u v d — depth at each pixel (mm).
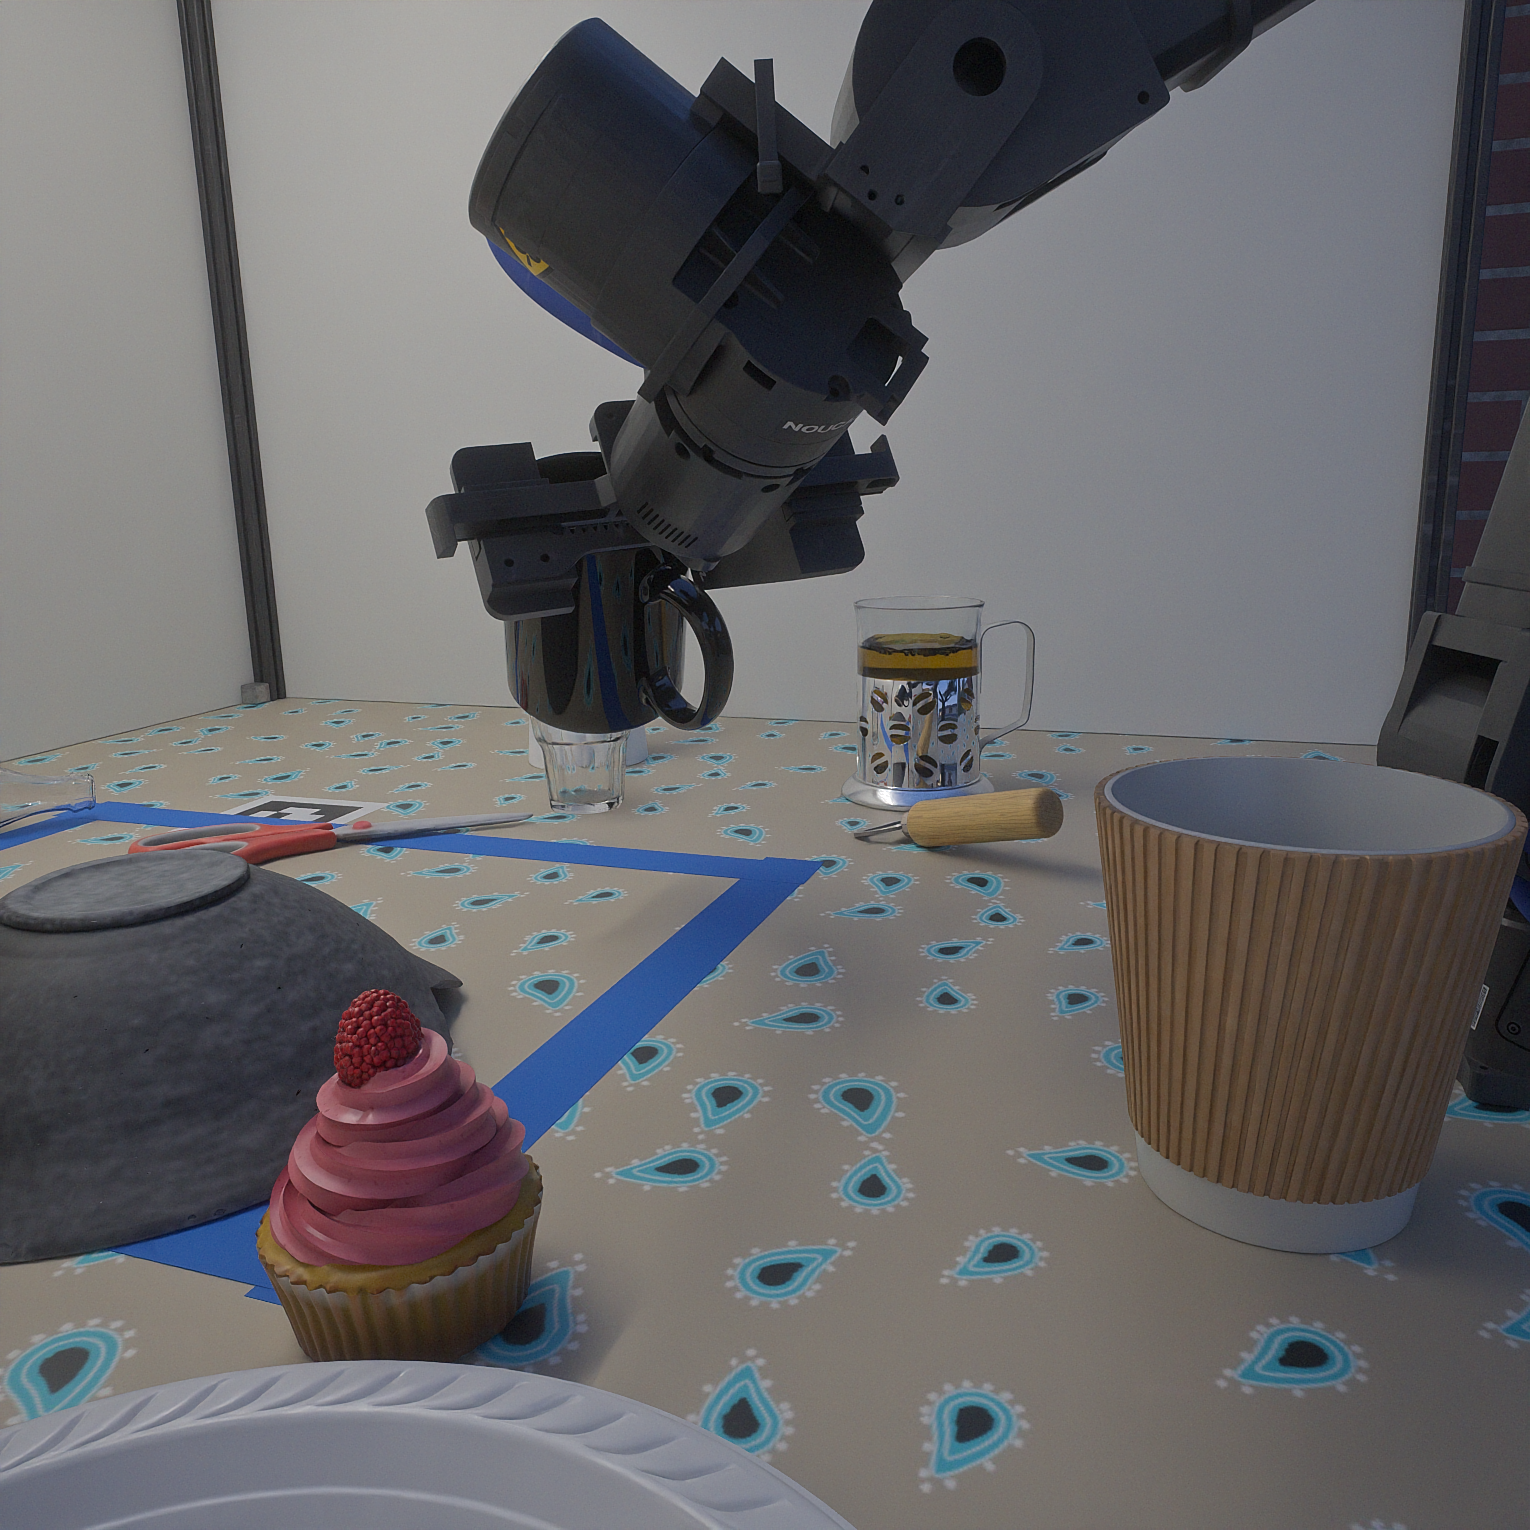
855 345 334
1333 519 857
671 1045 438
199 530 1097
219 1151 349
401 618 1124
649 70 311
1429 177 796
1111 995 472
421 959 480
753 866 637
